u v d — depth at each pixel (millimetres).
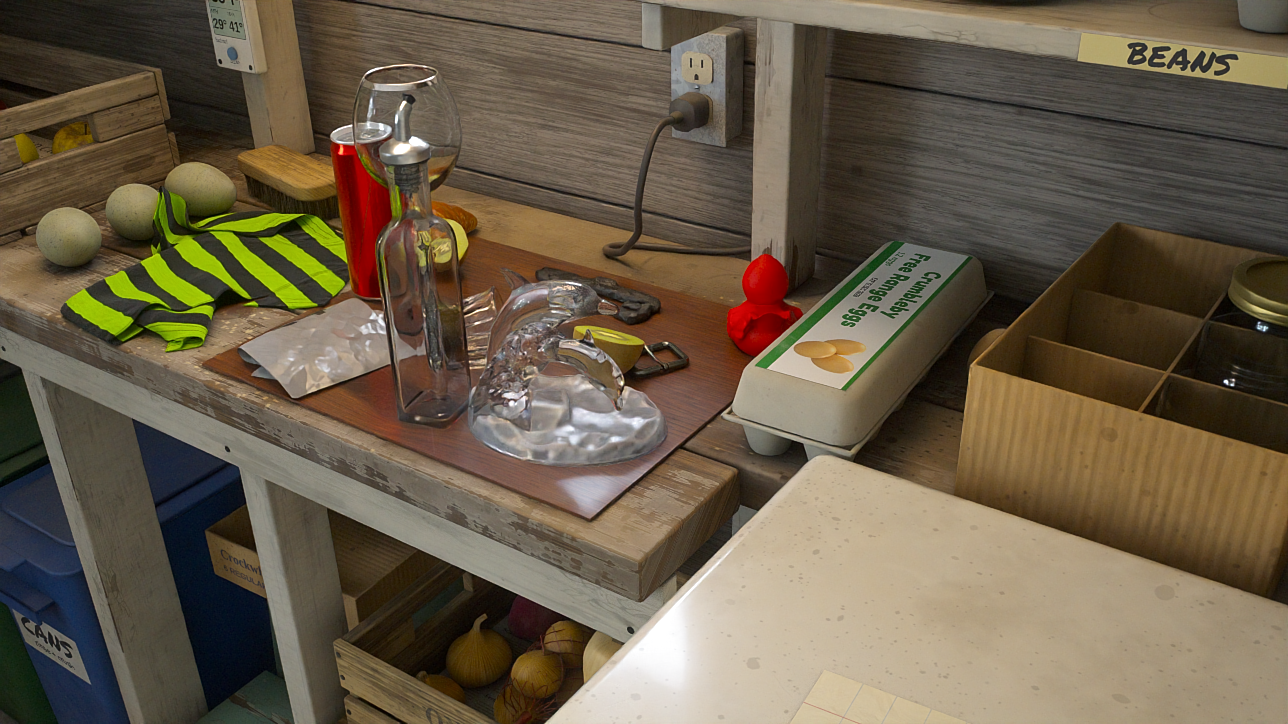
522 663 1233
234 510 1654
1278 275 882
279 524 1151
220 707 1615
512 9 1300
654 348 1043
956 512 740
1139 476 735
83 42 1781
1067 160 1028
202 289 1156
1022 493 789
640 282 1171
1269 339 846
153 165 1411
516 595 1431
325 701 1274
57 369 1225
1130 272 985
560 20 1270
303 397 988
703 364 1026
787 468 892
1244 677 613
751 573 692
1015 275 1098
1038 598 669
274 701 1623
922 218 1127
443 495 893
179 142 1578
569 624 1274
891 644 639
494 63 1346
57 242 1193
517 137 1373
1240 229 972
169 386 1057
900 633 646
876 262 1040
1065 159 1029
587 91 1289
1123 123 992
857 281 1007
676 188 1275
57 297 1171
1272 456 681
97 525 1408
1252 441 785
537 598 924
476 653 1293
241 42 1400
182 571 1608
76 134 1406
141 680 1522
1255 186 953
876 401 876
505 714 1233
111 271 1223
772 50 1036
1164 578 682
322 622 1237
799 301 1136
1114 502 752
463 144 1426
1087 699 602
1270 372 855
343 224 1113
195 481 1616
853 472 780
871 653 633
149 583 1493
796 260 1139
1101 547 708
